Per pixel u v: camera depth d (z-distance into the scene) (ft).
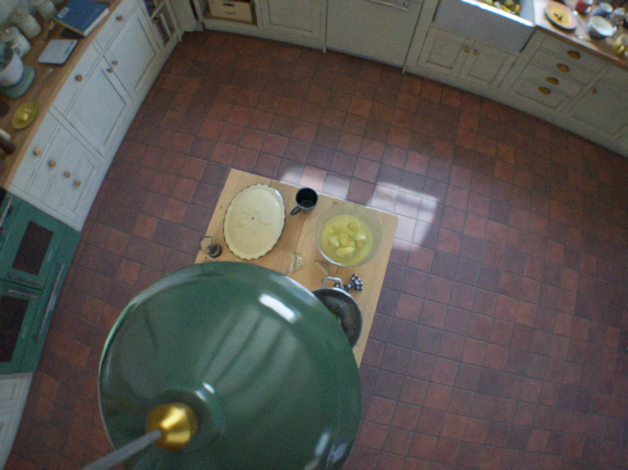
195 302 1.282
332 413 1.237
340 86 8.879
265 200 4.617
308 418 1.173
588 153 8.506
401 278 7.598
